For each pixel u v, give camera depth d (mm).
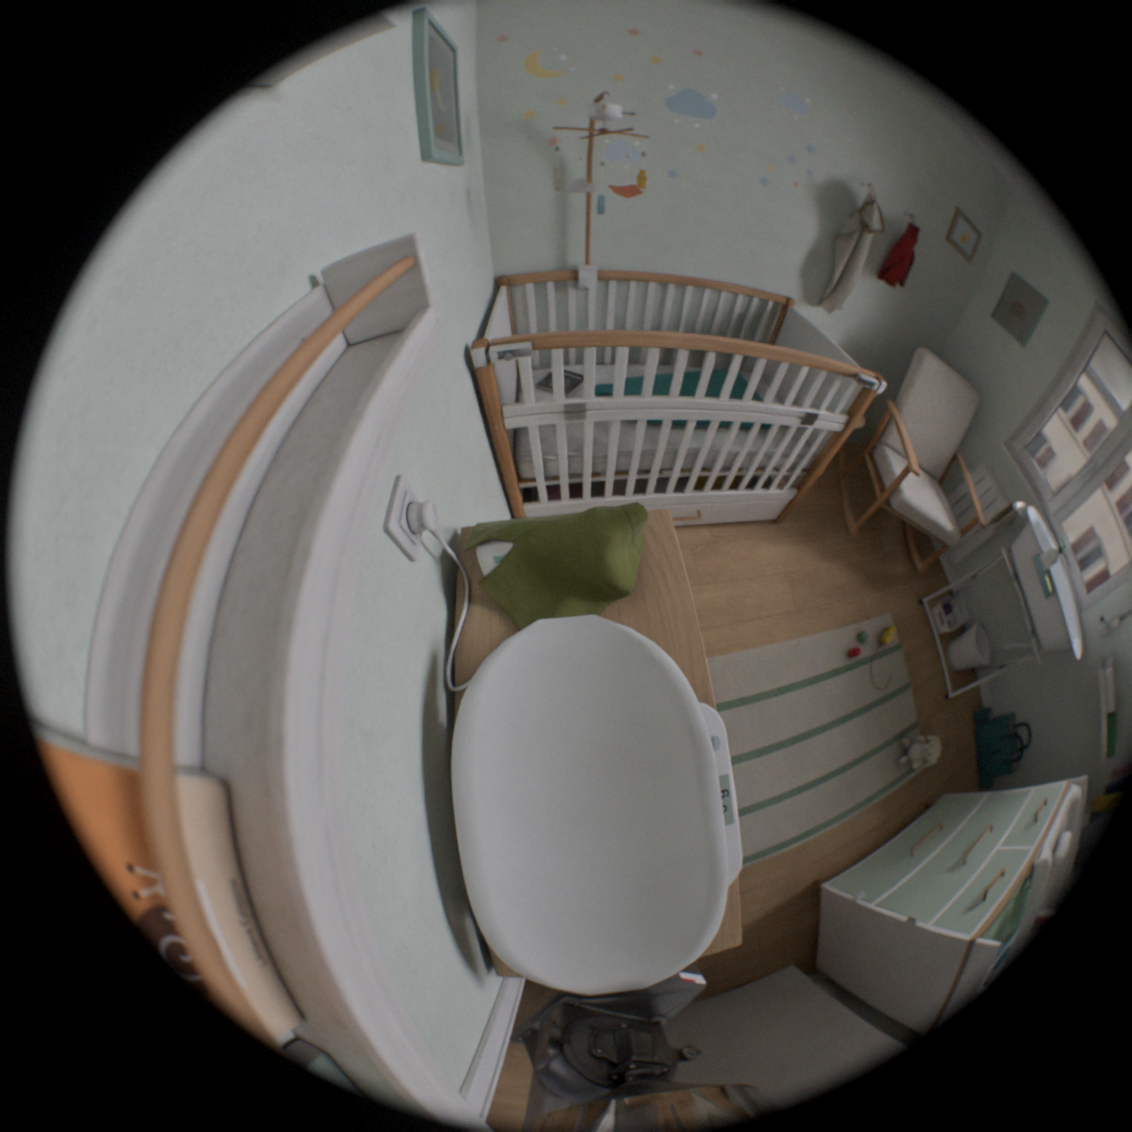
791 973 434
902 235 542
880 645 1201
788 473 1232
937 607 1239
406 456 385
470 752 328
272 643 96
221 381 88
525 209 733
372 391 142
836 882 621
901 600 1343
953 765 855
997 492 915
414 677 354
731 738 1075
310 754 73
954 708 1015
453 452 590
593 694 389
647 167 602
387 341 210
